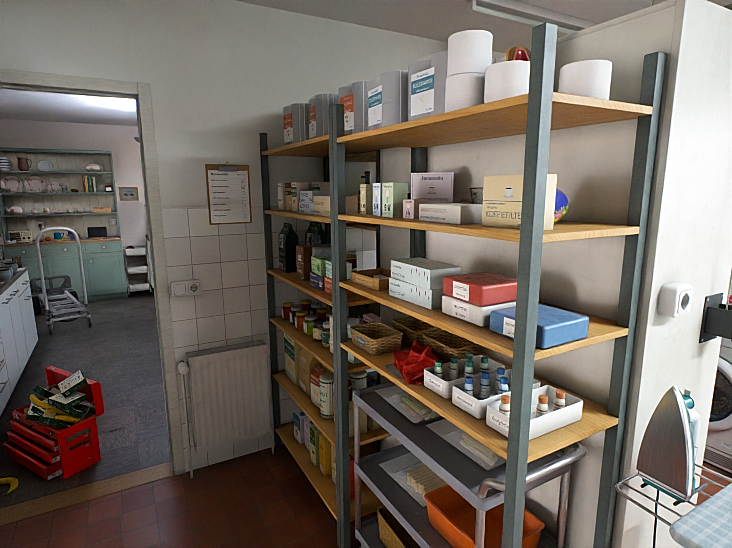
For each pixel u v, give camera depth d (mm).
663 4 1040
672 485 1046
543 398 1122
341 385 1818
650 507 1305
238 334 2580
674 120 1045
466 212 1189
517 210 1035
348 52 2631
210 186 2369
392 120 1484
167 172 2262
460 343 1676
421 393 1337
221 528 2132
